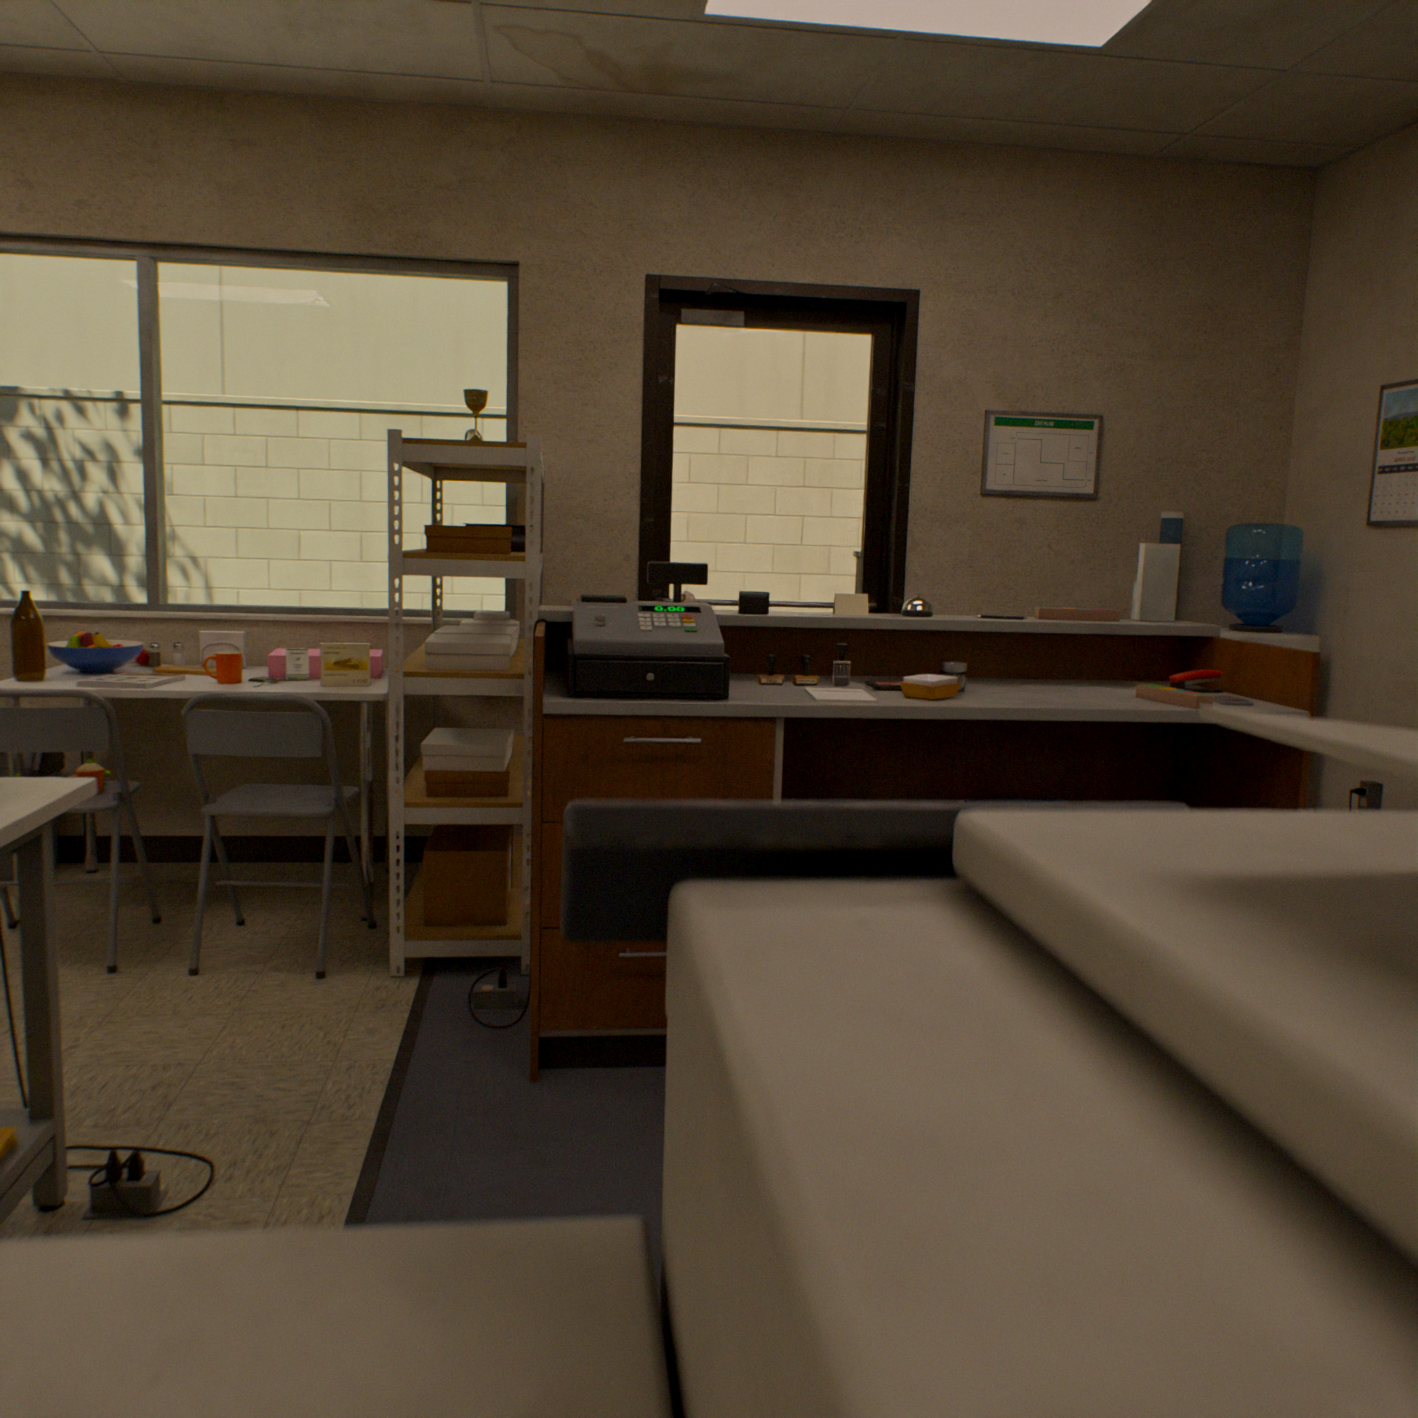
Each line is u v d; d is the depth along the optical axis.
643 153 4.434
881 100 4.145
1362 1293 0.329
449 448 3.295
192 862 4.590
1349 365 4.529
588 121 4.396
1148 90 3.982
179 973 3.456
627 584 4.643
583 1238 0.719
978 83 3.968
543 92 4.171
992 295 4.656
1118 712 2.872
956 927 0.635
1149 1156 0.400
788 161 4.498
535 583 3.369
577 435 4.544
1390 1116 0.341
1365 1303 0.325
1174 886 0.556
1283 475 4.895
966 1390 0.286
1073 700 3.007
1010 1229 0.355
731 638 3.364
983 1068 0.464
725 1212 0.467
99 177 4.231
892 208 4.566
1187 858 0.608
